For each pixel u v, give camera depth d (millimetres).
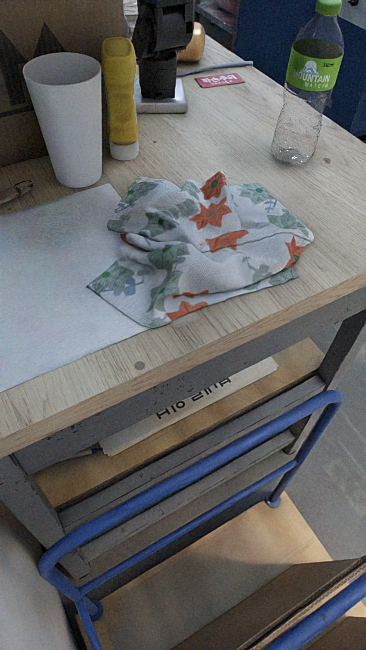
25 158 644
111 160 656
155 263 504
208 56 891
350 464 1239
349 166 671
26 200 593
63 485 782
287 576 944
